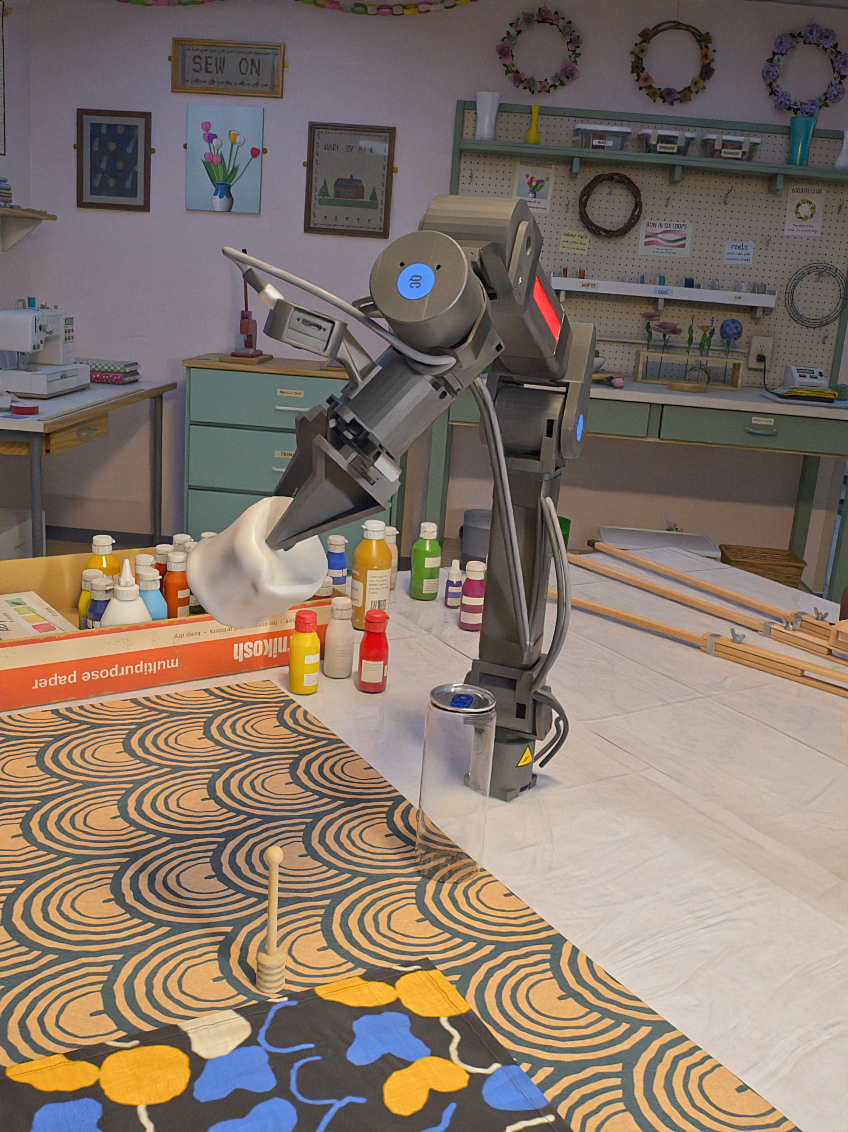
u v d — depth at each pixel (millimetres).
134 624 1210
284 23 4011
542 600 951
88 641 1182
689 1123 640
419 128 4081
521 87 4018
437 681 1334
